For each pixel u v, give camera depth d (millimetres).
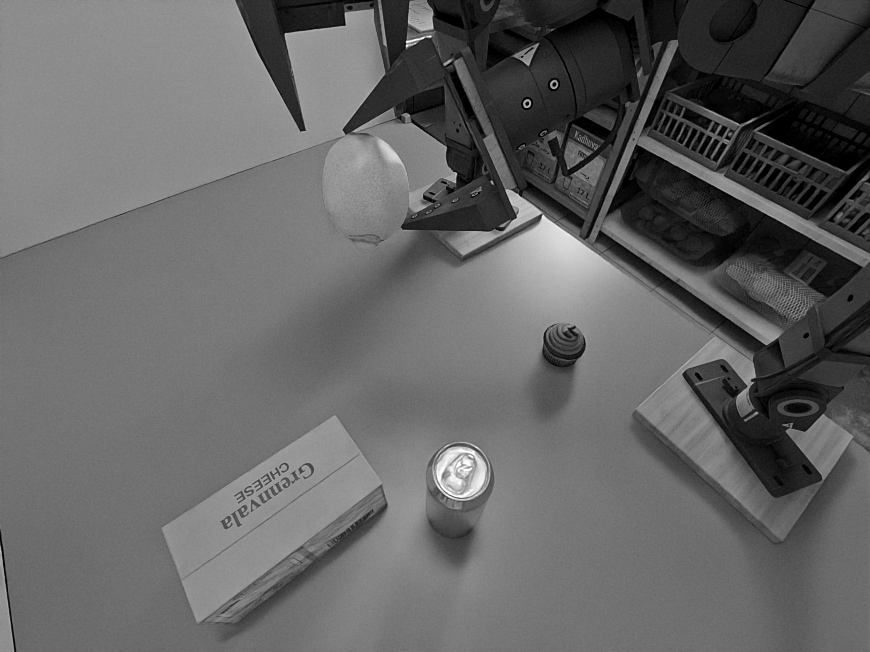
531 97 282
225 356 633
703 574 467
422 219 356
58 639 419
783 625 438
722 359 615
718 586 460
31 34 599
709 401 572
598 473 535
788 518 489
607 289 732
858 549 483
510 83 282
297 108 328
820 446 544
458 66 271
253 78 823
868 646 426
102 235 795
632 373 628
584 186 1973
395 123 1074
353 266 755
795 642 428
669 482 530
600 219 1943
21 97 636
